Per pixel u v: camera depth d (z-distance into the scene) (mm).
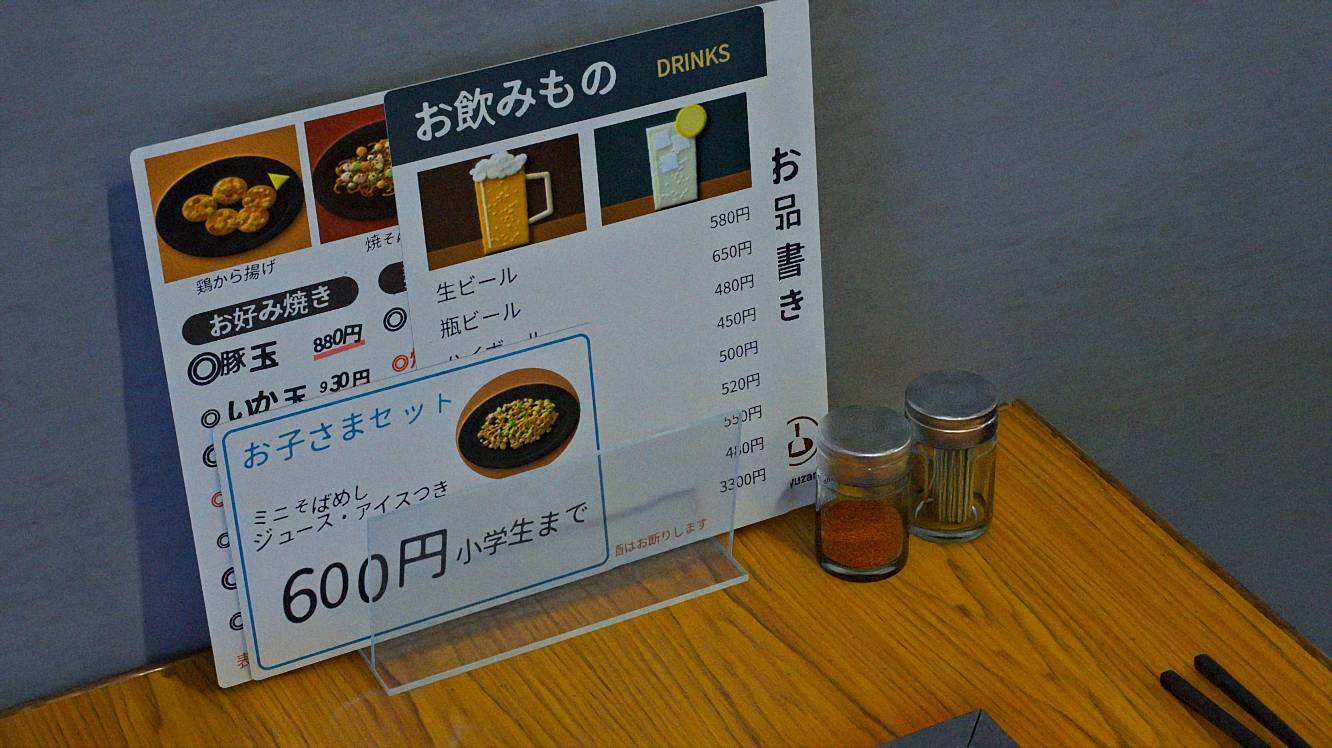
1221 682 1369
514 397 1397
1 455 1318
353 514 1379
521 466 1415
